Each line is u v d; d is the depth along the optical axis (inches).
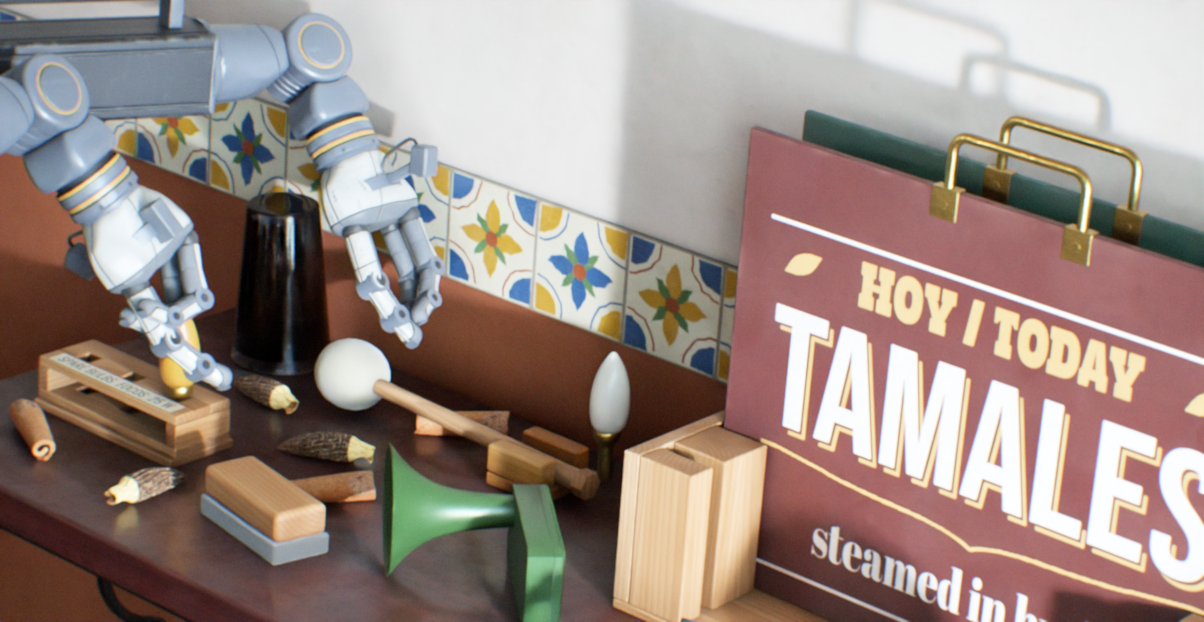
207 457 102.60
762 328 93.11
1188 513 84.86
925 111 93.77
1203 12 86.88
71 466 101.20
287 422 105.70
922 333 89.30
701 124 99.53
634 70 100.83
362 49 108.66
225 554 96.05
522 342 106.88
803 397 92.69
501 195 105.73
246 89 104.91
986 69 92.00
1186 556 85.22
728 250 100.01
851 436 91.85
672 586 92.77
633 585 93.80
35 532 98.68
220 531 97.52
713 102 99.01
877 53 94.42
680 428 94.54
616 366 101.39
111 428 103.33
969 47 92.21
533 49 103.47
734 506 93.42
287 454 103.27
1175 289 83.49
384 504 96.99
